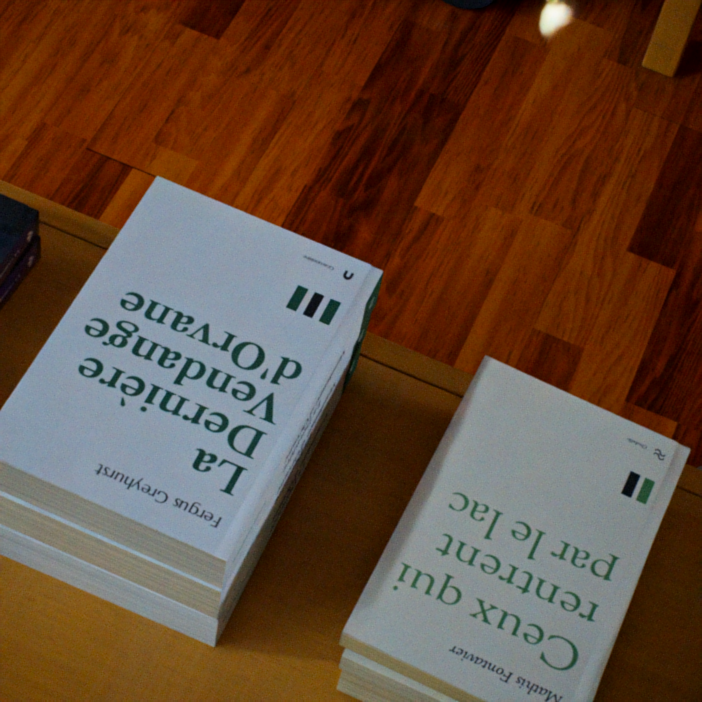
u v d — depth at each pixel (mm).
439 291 2161
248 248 1019
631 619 1018
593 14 2466
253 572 1007
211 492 926
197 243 1017
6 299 1088
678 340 2161
